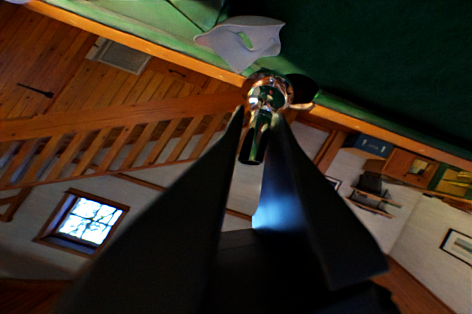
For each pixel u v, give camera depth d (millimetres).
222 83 1373
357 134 2072
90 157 1295
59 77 1283
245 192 2338
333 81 290
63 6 311
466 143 348
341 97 332
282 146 53
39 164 1274
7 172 1260
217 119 1356
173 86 1350
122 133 1312
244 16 151
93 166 2189
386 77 233
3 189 1254
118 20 295
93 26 352
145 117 1319
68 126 1286
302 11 177
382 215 2175
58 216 2211
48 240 2180
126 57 1330
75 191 2196
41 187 2190
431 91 229
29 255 2165
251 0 185
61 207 2182
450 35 149
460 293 1599
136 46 381
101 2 299
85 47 1297
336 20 173
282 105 84
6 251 2151
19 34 1271
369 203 2436
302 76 431
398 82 234
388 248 2439
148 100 1337
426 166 2094
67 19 364
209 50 308
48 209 2189
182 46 306
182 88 1354
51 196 2194
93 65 1318
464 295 1570
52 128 1279
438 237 2008
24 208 2173
